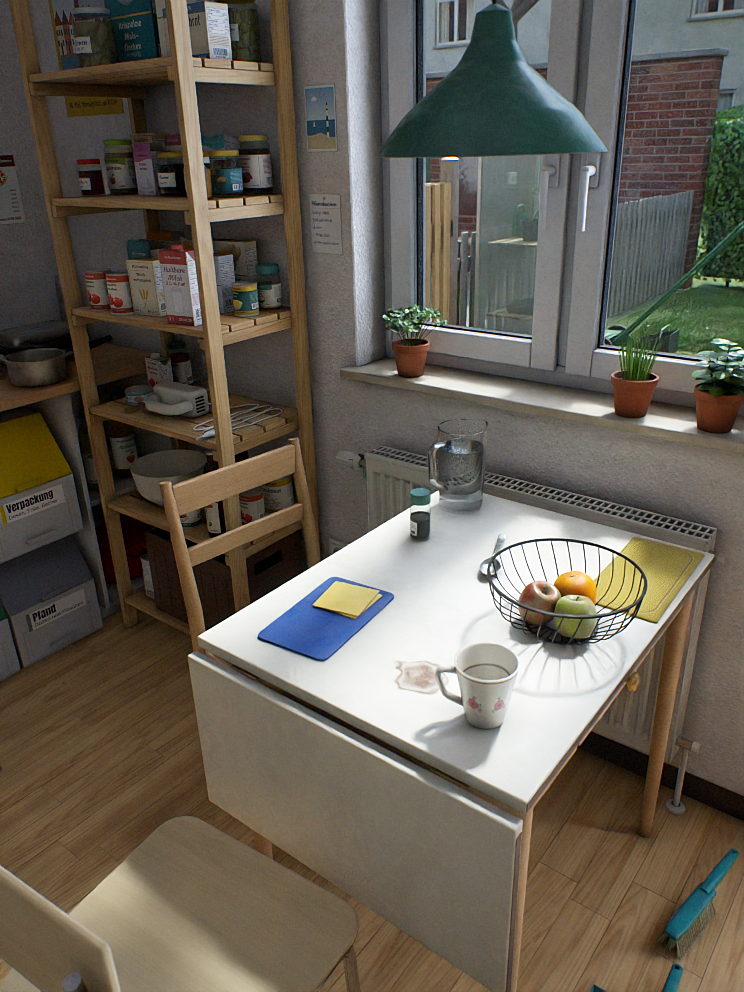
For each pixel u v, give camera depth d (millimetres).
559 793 1983
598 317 1831
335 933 1158
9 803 1999
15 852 1859
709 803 1934
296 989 1082
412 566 1548
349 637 1323
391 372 2106
